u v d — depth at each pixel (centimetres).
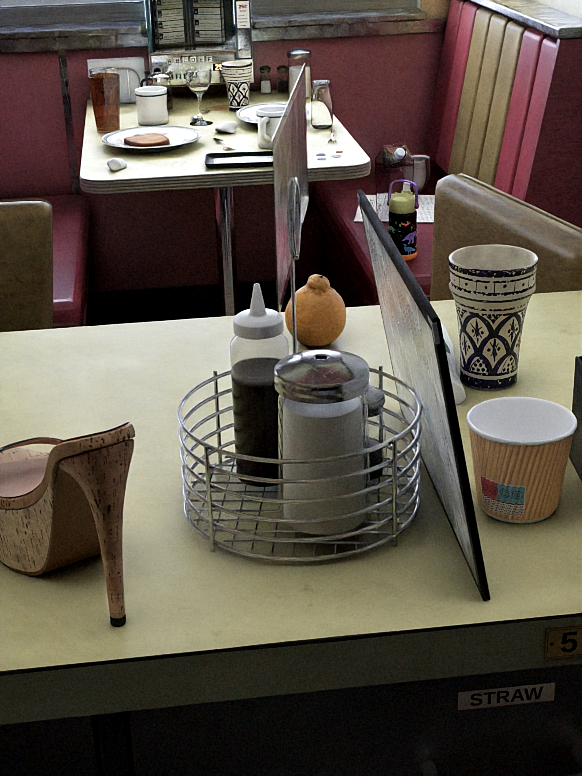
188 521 104.4
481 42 354.5
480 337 126.3
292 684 90.7
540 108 303.9
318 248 418.3
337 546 101.2
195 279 417.0
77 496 92.4
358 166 301.2
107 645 89.6
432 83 401.4
